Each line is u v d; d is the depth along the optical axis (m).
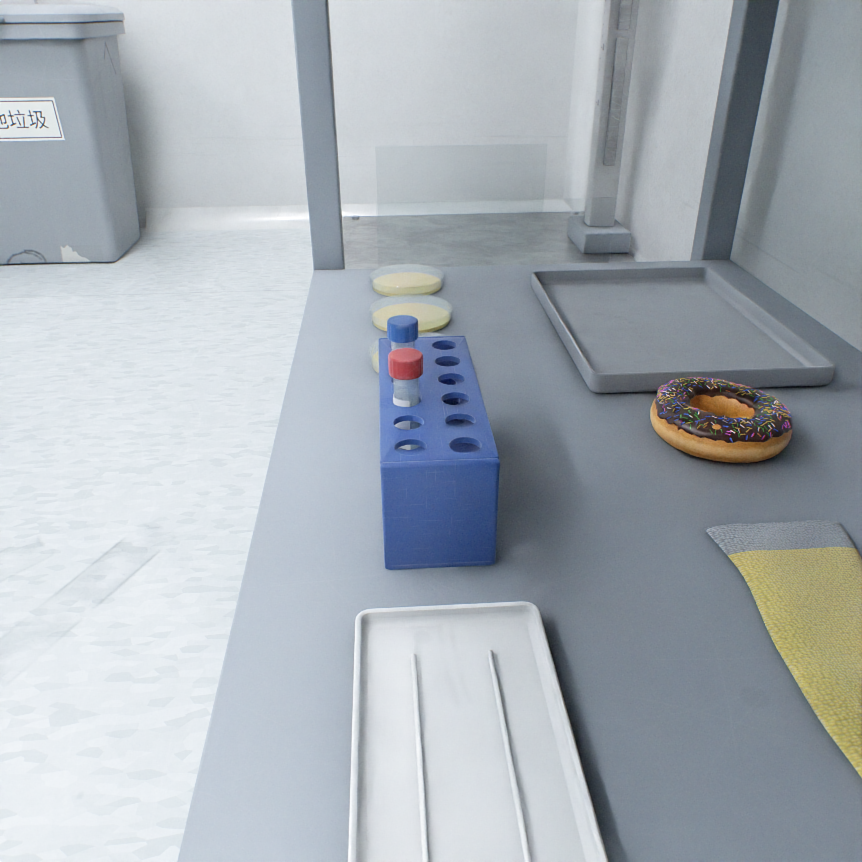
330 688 0.380
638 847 0.307
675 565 0.461
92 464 0.874
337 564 0.464
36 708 0.569
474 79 1.712
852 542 0.475
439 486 0.431
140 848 0.473
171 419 0.969
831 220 0.827
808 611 0.417
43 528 0.767
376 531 0.493
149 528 0.765
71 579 0.698
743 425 0.549
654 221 1.364
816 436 0.598
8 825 0.487
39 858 0.468
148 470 0.862
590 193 1.448
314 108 0.894
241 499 0.809
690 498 0.524
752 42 0.889
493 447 0.439
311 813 0.321
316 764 0.341
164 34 1.630
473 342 0.771
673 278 0.928
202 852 0.306
